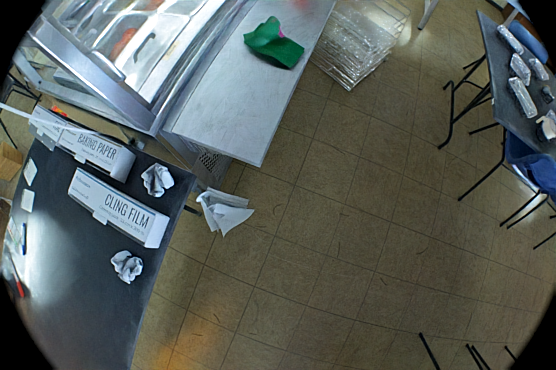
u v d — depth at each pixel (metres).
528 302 1.273
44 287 0.643
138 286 0.674
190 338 1.285
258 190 1.507
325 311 1.341
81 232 0.707
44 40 0.288
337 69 1.719
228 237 1.440
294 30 0.733
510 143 1.118
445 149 1.586
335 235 1.448
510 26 1.035
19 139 1.604
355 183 1.521
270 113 0.658
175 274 1.381
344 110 1.637
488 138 1.621
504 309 1.283
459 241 1.431
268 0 0.773
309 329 1.315
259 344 1.289
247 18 0.747
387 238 1.443
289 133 1.593
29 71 0.551
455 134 1.617
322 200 1.496
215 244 1.429
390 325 1.311
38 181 0.748
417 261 1.406
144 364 1.216
